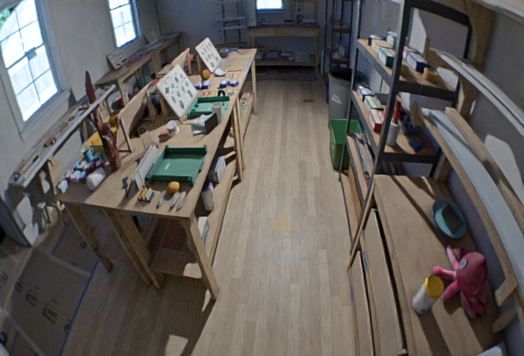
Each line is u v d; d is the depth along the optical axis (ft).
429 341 2.102
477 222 2.891
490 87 1.574
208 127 5.328
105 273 6.002
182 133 5.497
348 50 11.675
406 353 2.523
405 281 2.723
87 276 5.861
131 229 4.581
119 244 5.643
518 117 1.190
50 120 7.576
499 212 1.585
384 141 4.207
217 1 15.411
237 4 15.029
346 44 12.754
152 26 15.629
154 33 15.419
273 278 5.960
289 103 12.703
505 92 1.700
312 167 8.909
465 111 3.051
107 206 3.914
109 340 4.620
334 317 5.101
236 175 8.833
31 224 6.507
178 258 5.378
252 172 8.900
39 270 5.731
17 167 5.605
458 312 2.224
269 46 17.071
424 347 2.072
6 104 4.892
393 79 3.525
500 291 1.263
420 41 4.698
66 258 6.245
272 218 7.347
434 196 3.706
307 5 14.992
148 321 5.119
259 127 11.100
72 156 9.242
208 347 4.766
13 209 5.499
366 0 8.478
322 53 15.563
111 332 4.779
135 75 14.359
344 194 7.369
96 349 4.378
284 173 8.761
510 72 1.920
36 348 3.820
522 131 1.134
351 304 5.267
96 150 5.233
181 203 3.842
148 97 5.678
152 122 6.076
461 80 2.758
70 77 8.553
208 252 5.487
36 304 4.809
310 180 8.425
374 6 7.639
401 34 3.076
